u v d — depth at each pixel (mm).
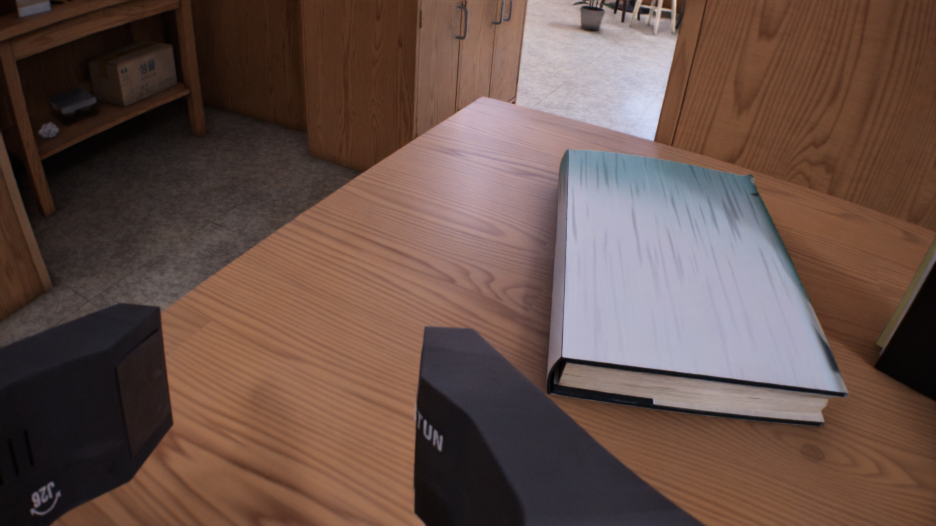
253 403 235
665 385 244
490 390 84
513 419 76
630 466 224
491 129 482
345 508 200
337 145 2003
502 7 2031
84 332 88
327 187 1913
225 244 1613
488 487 69
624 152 466
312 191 1885
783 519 204
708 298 274
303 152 2111
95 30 1609
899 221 417
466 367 90
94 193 1791
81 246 1549
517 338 281
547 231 360
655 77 3215
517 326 288
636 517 58
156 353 101
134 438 92
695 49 584
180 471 204
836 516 205
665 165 381
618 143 480
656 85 3092
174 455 209
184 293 1427
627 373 243
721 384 239
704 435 238
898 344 263
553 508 59
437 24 1740
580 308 263
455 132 471
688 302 270
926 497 210
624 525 56
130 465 90
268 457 214
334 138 1994
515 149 453
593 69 3218
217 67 2298
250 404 234
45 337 84
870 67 506
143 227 1651
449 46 1855
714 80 590
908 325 256
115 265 1493
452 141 457
